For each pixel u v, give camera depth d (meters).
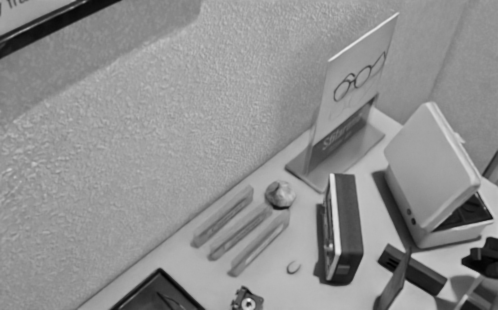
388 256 0.870
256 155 1.006
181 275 0.877
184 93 0.715
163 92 0.680
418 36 1.319
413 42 1.317
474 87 1.629
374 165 1.053
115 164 0.692
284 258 0.904
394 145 0.942
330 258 0.849
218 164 0.911
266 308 0.841
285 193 0.953
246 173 1.020
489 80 1.573
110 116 0.630
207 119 0.799
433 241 0.904
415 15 1.214
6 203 0.581
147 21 0.582
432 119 0.860
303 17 0.834
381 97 1.380
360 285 0.872
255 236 0.933
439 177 0.830
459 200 0.796
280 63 0.866
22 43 0.456
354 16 0.971
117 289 0.856
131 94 0.635
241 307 0.803
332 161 1.042
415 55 1.392
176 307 0.834
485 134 1.697
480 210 0.898
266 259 0.902
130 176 0.734
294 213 0.969
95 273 0.816
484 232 0.948
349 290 0.865
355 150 1.063
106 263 0.823
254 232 0.939
